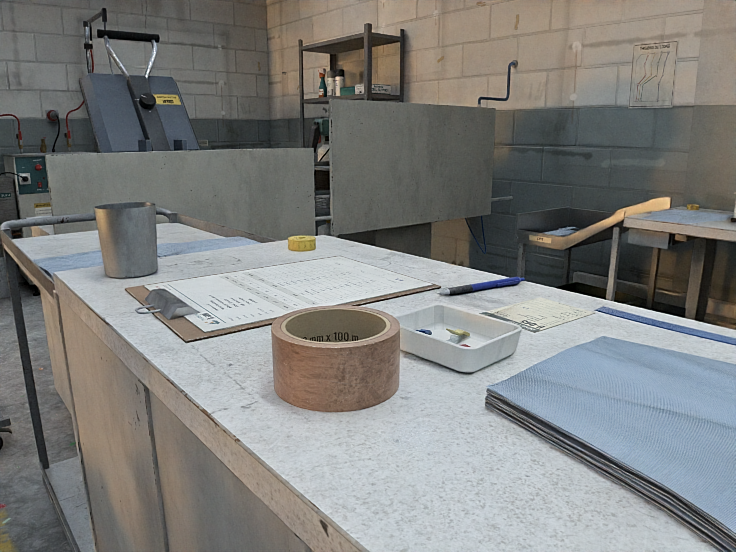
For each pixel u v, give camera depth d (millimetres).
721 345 502
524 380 400
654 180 2589
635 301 2362
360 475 311
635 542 255
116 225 720
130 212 721
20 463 1789
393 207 2641
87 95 1995
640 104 2577
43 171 3595
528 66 3012
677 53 2413
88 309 624
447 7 3373
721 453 302
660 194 2578
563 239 2291
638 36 2535
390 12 3753
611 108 2695
